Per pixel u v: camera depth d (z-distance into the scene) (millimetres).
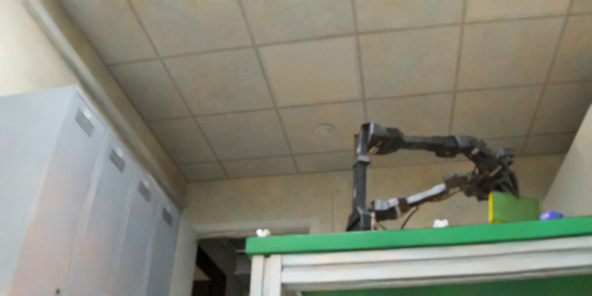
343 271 773
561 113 3366
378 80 3132
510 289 962
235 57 2979
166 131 3637
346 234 796
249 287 902
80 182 1943
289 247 799
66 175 1853
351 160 3929
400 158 3893
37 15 2357
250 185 4135
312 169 4053
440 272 746
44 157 1766
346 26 2757
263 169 4067
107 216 2123
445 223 801
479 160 1435
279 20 2728
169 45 2898
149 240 2501
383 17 2695
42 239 1673
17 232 1597
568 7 2573
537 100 3255
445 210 3704
